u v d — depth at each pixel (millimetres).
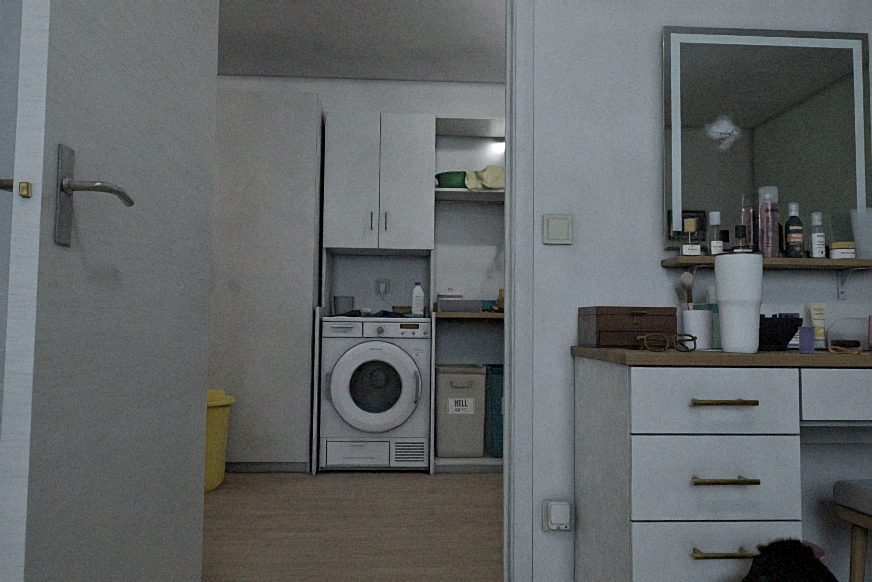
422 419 3676
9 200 1786
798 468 1389
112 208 1196
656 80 1907
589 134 1887
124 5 1234
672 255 1880
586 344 1732
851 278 1906
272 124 3728
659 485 1371
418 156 3964
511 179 1902
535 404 1834
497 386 3781
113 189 1049
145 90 1340
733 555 1328
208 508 2931
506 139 1932
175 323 1537
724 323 1464
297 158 3725
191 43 1622
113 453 1215
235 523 2718
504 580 1859
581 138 1885
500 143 4403
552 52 1895
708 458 1380
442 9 3390
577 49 1899
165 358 1475
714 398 1388
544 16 1899
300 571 2202
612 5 1913
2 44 1809
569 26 1902
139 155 1314
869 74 1945
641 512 1365
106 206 1172
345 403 3610
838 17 1950
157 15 1399
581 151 1883
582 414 1741
